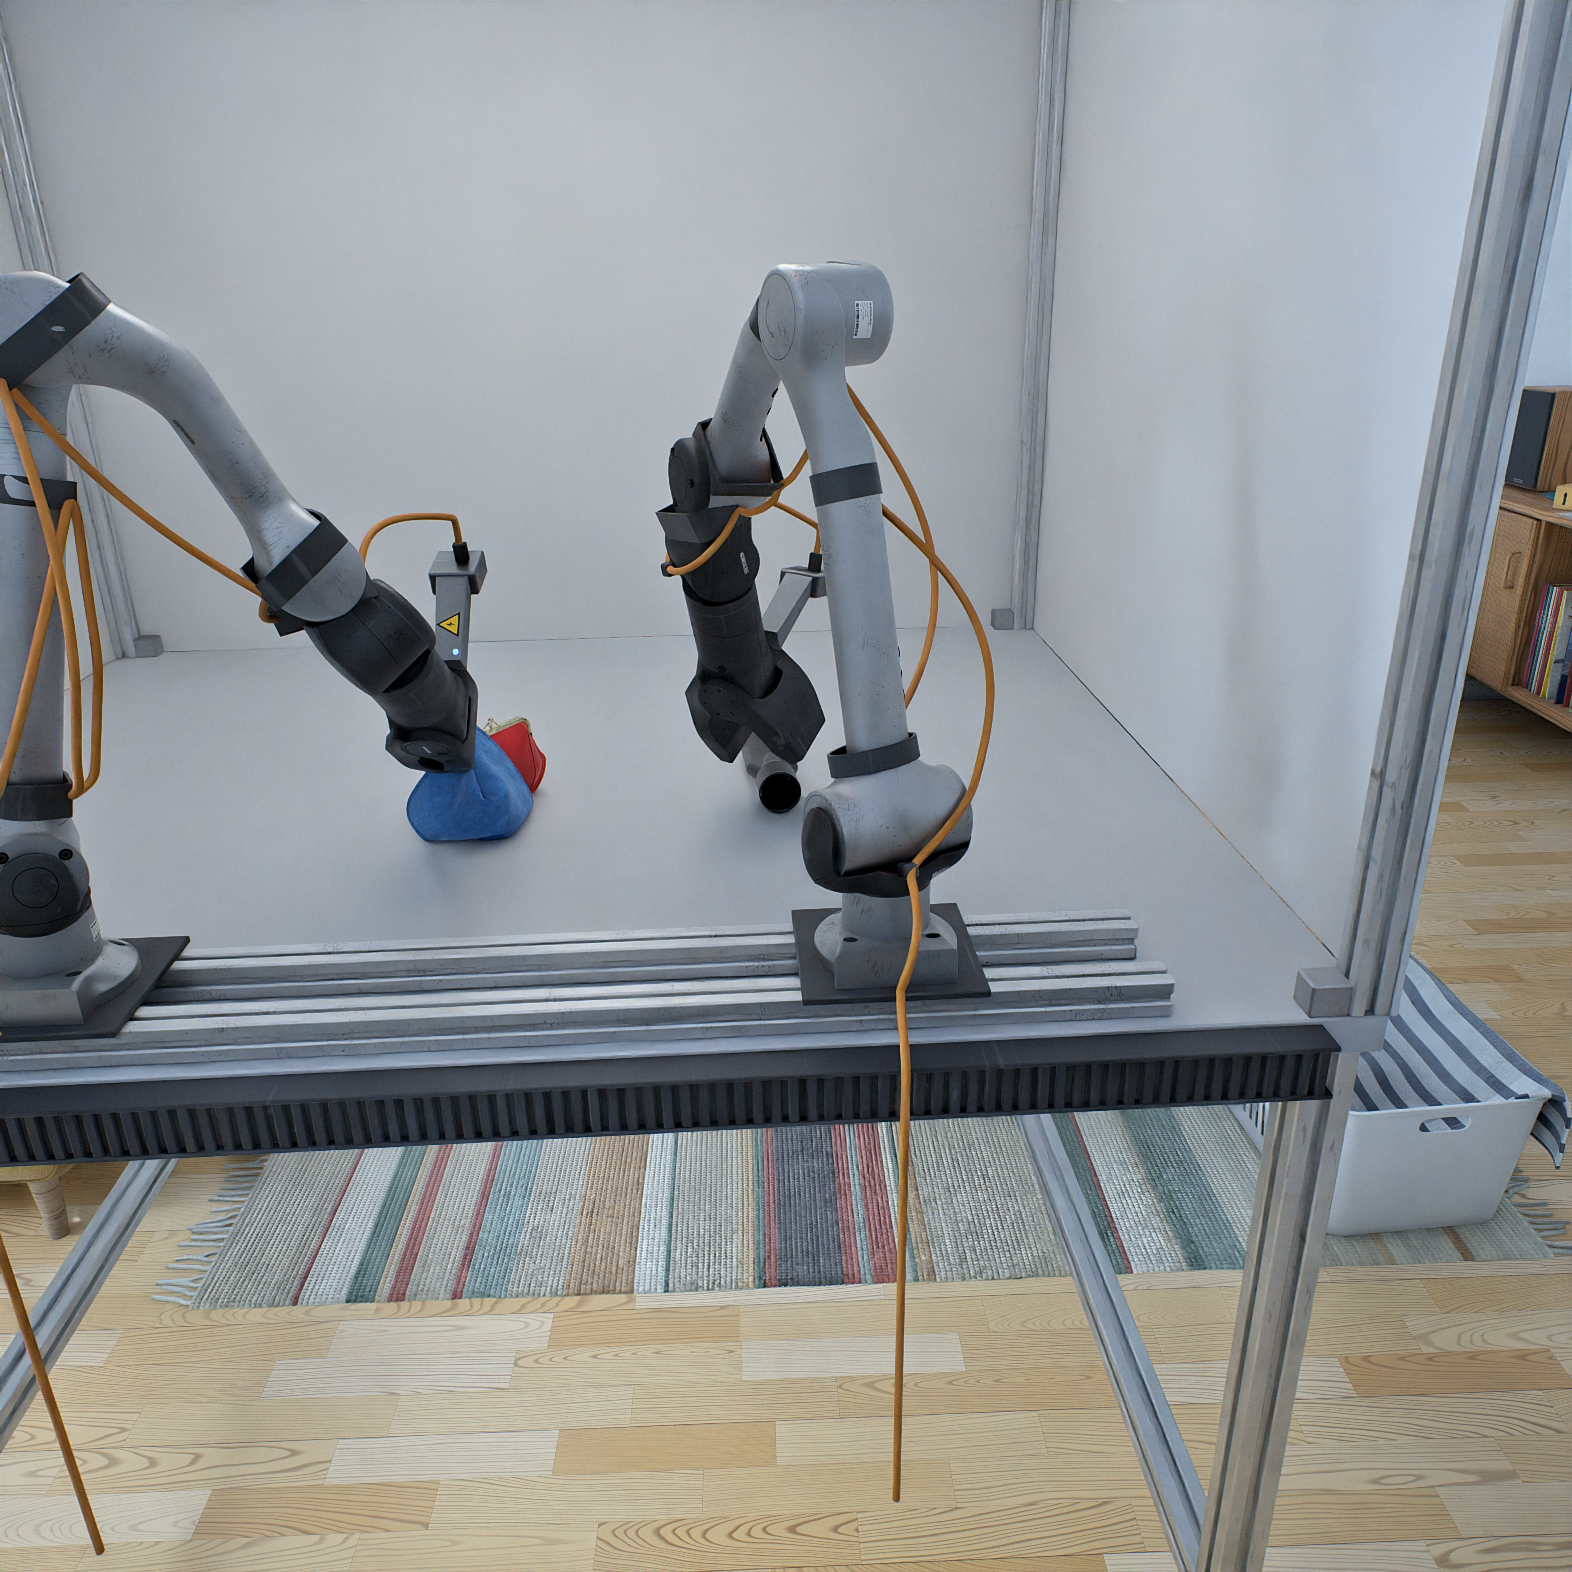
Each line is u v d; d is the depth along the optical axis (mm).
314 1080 847
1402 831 843
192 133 1593
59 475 789
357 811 1272
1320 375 959
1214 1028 888
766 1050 872
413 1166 2086
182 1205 2015
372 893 1100
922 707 1549
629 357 1727
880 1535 1466
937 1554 1443
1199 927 1018
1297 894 1032
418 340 1703
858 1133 2147
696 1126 857
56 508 788
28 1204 2023
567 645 1841
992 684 887
